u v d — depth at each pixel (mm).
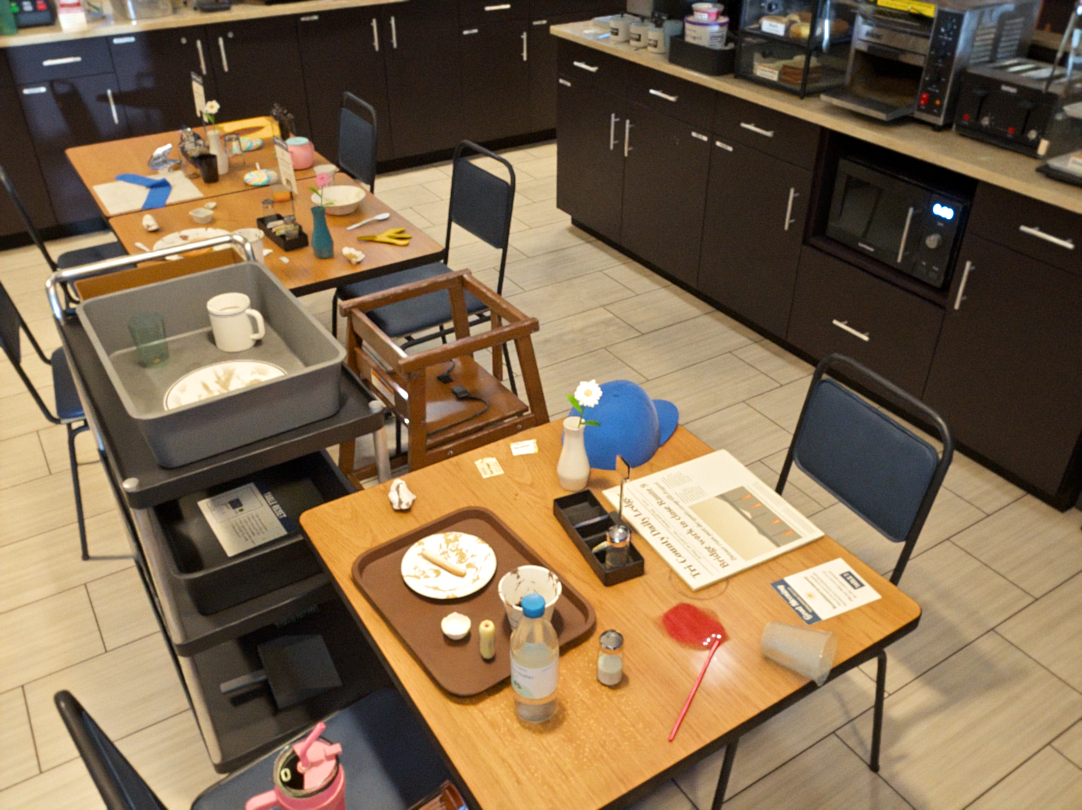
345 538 1585
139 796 1185
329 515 1636
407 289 2405
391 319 2857
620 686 1323
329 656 2137
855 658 1373
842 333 3206
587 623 1395
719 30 3400
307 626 2216
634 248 4102
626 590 1482
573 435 1630
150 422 1491
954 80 2715
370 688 2063
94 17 4199
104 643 2368
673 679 1333
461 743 1244
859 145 3132
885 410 3258
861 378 3194
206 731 1820
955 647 2355
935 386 2937
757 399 3317
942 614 2450
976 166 2564
